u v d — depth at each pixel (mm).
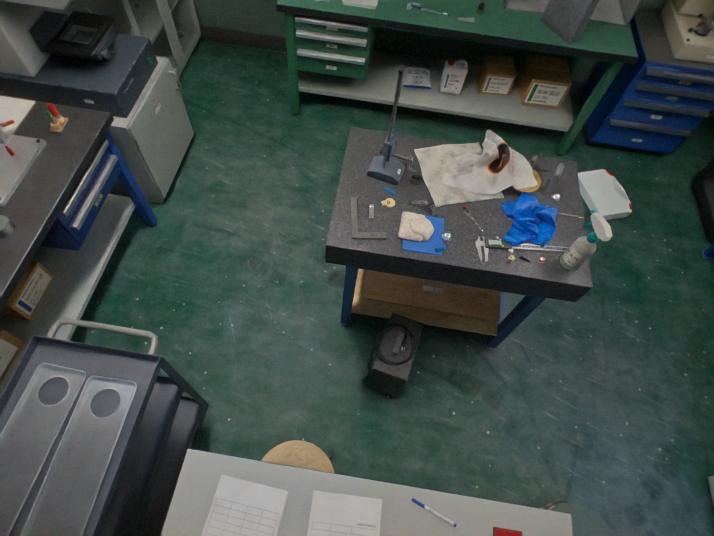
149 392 1401
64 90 2120
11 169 1778
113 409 1383
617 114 2901
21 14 1980
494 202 1806
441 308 2237
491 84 3034
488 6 2568
